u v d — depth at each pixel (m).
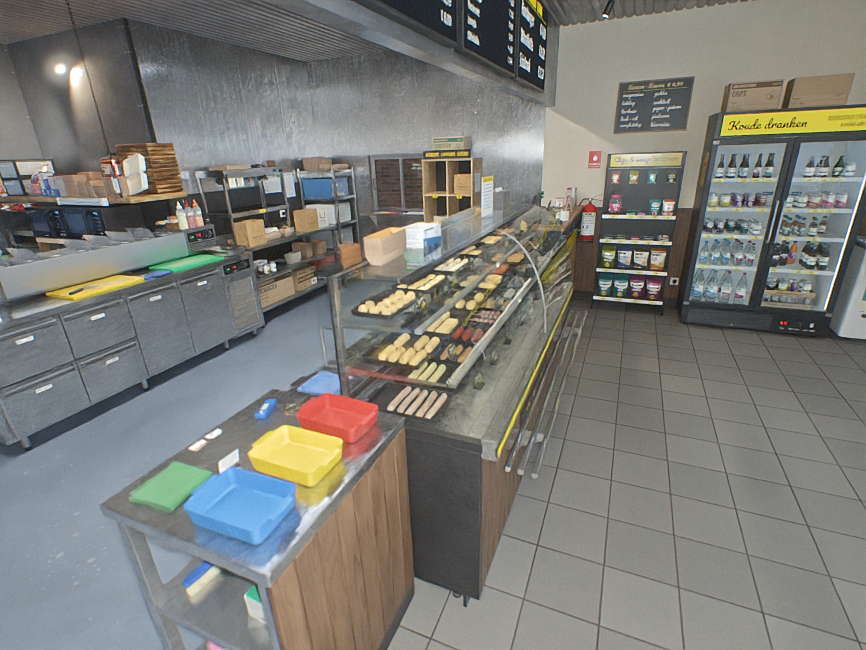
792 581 1.923
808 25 3.942
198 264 3.982
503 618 1.816
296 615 1.128
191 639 1.782
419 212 5.961
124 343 3.458
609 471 2.609
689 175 4.678
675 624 1.769
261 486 1.246
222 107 4.839
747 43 4.142
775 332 4.385
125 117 4.236
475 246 2.645
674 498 2.394
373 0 1.465
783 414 3.083
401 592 1.764
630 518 2.277
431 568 1.831
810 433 2.876
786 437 2.846
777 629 1.737
